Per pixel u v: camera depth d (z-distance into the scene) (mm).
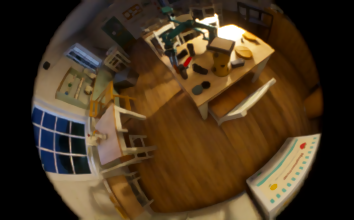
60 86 541
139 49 2686
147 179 1274
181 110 1412
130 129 1701
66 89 697
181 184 1074
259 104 980
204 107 715
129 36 3014
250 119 996
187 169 1125
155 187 1180
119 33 2556
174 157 1244
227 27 673
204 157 1100
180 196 1002
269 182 337
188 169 1121
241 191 703
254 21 625
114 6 1078
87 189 408
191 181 1045
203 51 673
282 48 697
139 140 1547
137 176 1356
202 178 1010
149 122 1567
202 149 1143
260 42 473
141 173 1347
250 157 849
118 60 2135
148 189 1204
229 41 335
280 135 694
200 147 1161
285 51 650
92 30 1430
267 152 743
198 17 2253
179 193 1027
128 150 827
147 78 1922
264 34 983
